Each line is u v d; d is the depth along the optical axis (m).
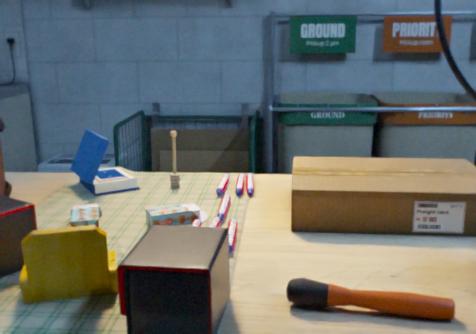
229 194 1.025
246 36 2.594
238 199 0.995
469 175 0.881
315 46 2.517
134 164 2.540
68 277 0.618
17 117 2.603
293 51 2.529
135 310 0.529
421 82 2.586
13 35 2.660
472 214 0.797
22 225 0.698
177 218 0.859
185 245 0.562
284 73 2.623
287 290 0.602
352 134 2.213
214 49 2.619
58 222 0.885
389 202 0.806
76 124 2.761
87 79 2.700
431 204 0.799
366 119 2.190
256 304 0.615
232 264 0.718
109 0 2.600
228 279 0.616
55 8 2.627
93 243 0.604
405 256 0.740
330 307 0.607
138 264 0.518
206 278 0.511
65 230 0.590
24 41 2.669
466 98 2.372
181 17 2.594
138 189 1.063
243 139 2.666
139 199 1.001
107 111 2.733
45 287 0.617
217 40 2.608
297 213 0.826
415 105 2.157
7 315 0.595
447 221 0.803
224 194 0.980
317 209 0.821
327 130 2.219
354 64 2.589
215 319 0.539
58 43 2.667
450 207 0.797
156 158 2.714
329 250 0.763
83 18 2.629
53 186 1.095
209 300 0.516
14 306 0.614
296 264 0.719
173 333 0.529
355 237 0.809
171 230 0.605
